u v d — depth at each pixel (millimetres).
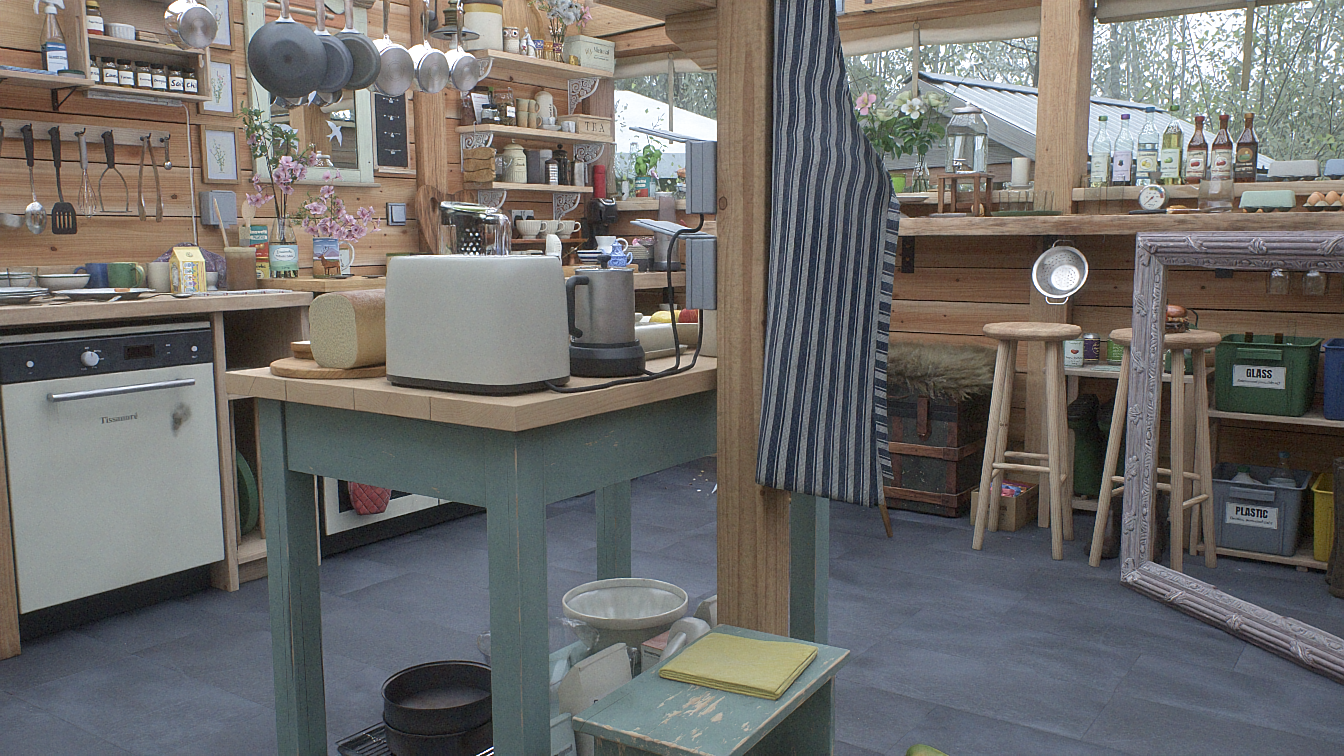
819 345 1654
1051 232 3985
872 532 4052
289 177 3687
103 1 3552
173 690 2686
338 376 1698
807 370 1656
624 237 5559
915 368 4186
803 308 1647
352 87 3832
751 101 1691
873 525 4149
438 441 1581
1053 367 3678
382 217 4542
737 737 1361
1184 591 3181
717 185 1743
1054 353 3678
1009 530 4059
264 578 3554
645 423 1735
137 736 2442
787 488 1683
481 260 1495
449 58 4188
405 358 1588
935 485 4257
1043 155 4237
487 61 4739
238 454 3562
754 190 1705
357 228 3731
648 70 5396
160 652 2931
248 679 2748
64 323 2972
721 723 1400
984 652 2893
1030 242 4385
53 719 2533
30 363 2887
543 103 5158
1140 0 4104
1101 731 2437
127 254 3683
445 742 1838
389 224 4552
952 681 2708
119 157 3639
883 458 1668
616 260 4933
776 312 1671
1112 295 4228
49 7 3360
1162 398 4165
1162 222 3757
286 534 1808
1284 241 2775
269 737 2430
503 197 4892
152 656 2904
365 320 1686
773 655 1584
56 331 2955
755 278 1722
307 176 4198
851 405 1678
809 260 1642
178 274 3440
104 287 3504
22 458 2896
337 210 3828
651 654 2145
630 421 1702
